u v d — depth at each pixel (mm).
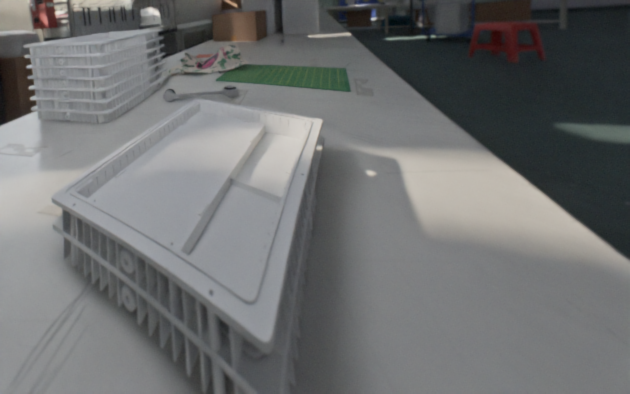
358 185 431
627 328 294
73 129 709
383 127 604
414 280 308
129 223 291
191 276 235
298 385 239
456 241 351
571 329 287
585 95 2635
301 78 977
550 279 323
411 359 255
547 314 294
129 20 3044
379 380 243
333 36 1995
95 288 312
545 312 296
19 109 2057
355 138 561
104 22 2679
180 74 1181
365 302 287
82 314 293
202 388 239
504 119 2196
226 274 273
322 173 458
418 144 540
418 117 649
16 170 555
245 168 421
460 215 386
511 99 2553
